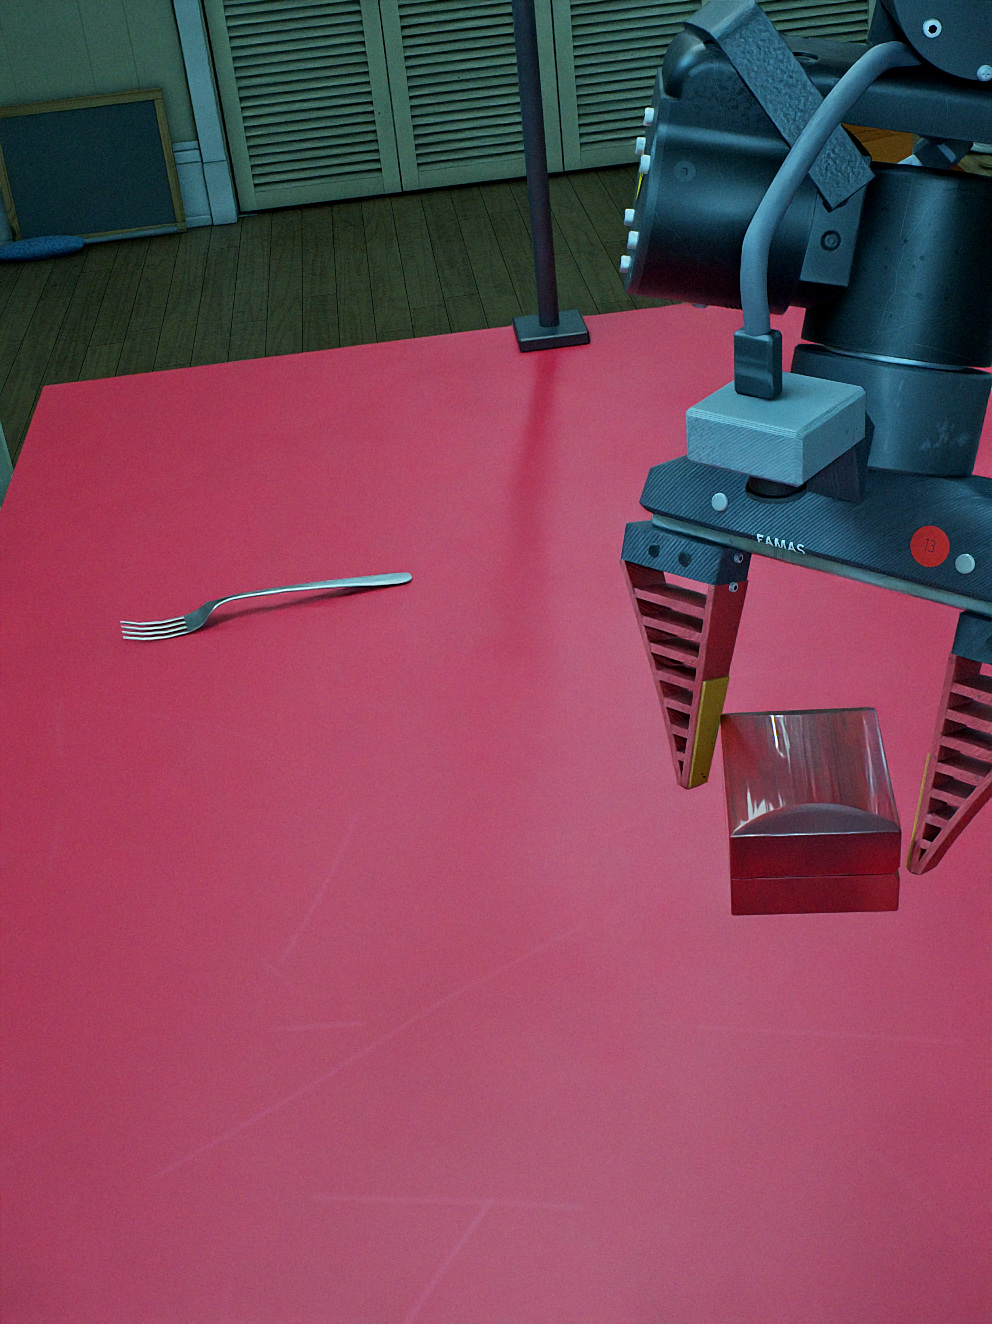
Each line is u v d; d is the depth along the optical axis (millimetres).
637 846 844
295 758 943
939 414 478
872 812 507
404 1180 675
